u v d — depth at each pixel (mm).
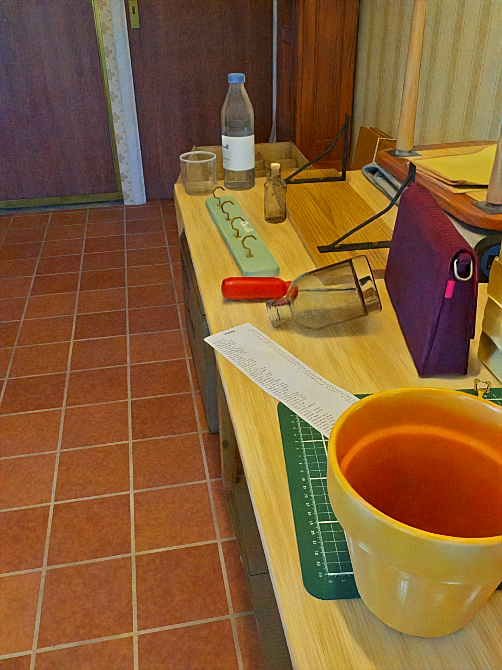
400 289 770
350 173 1337
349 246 945
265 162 1774
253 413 632
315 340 752
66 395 1950
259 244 972
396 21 2030
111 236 3084
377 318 795
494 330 656
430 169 1106
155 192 3507
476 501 446
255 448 587
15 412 1880
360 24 2343
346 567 466
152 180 3469
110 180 3454
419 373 677
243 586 1343
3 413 1877
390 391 441
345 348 735
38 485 1615
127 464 1677
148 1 3017
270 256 932
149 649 1223
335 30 2283
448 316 627
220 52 3194
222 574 1370
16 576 1375
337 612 438
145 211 3387
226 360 717
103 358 2130
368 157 2192
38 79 3128
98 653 1218
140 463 1679
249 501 1406
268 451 583
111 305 2460
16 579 1368
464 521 457
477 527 447
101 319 2364
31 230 3173
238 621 1272
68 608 1304
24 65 3085
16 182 3366
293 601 446
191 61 3191
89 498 1572
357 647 415
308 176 1264
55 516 1523
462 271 615
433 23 1788
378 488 463
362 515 353
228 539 1453
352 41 2314
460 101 1688
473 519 450
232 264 945
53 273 2725
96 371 2063
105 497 1574
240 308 825
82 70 3144
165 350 2167
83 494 1584
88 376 2038
